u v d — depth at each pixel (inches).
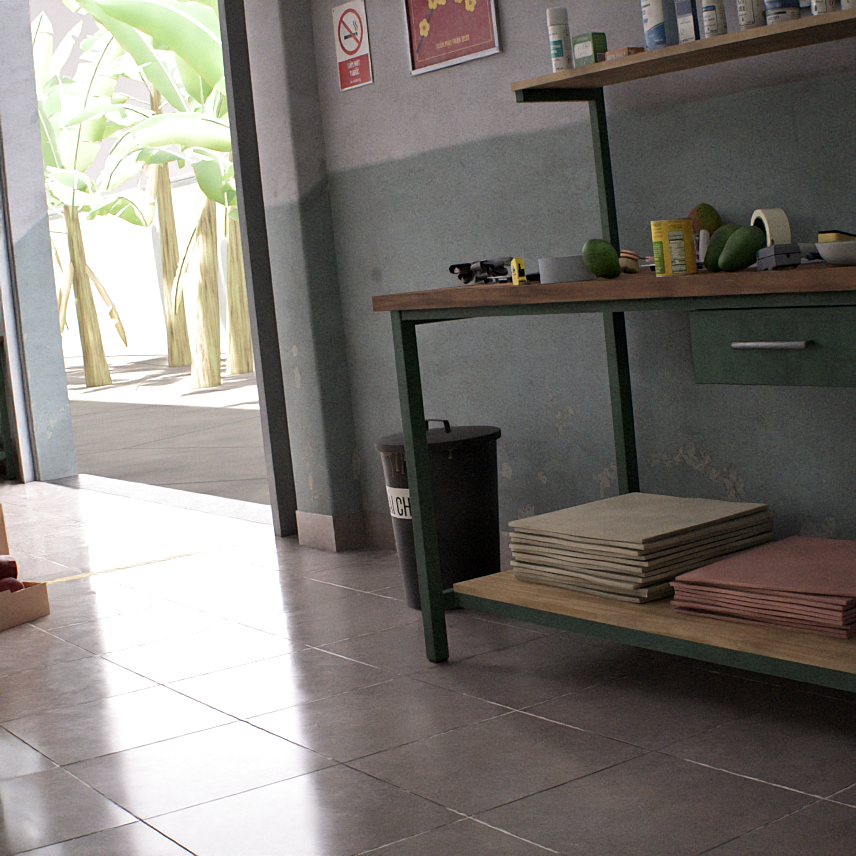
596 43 136.12
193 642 157.54
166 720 129.63
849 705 113.16
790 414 136.06
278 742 120.61
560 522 135.64
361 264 193.35
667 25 127.56
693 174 141.53
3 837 103.10
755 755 105.05
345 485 200.64
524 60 159.68
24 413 311.09
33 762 120.42
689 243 106.16
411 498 138.92
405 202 182.87
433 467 157.75
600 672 131.00
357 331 196.64
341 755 115.80
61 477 314.09
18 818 106.95
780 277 95.98
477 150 169.24
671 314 147.31
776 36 116.42
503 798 102.75
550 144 158.46
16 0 302.38
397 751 115.45
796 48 127.91
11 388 308.16
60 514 260.51
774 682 121.71
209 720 128.54
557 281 118.22
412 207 181.79
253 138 210.33
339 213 195.92
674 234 105.75
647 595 124.29
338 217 196.28
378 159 186.34
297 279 198.04
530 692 127.43
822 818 91.69
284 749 118.64
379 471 197.40
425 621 140.18
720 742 108.86
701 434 146.40
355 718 125.22
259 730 124.35
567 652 138.80
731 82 135.25
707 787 100.04
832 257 94.78
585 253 112.59
